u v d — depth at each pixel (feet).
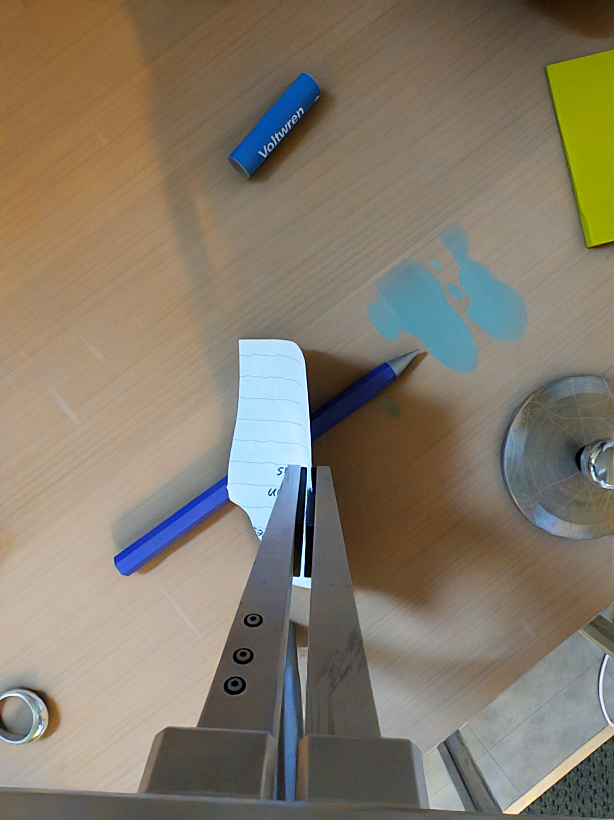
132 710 0.743
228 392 0.738
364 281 0.746
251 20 0.725
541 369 0.767
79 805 0.197
